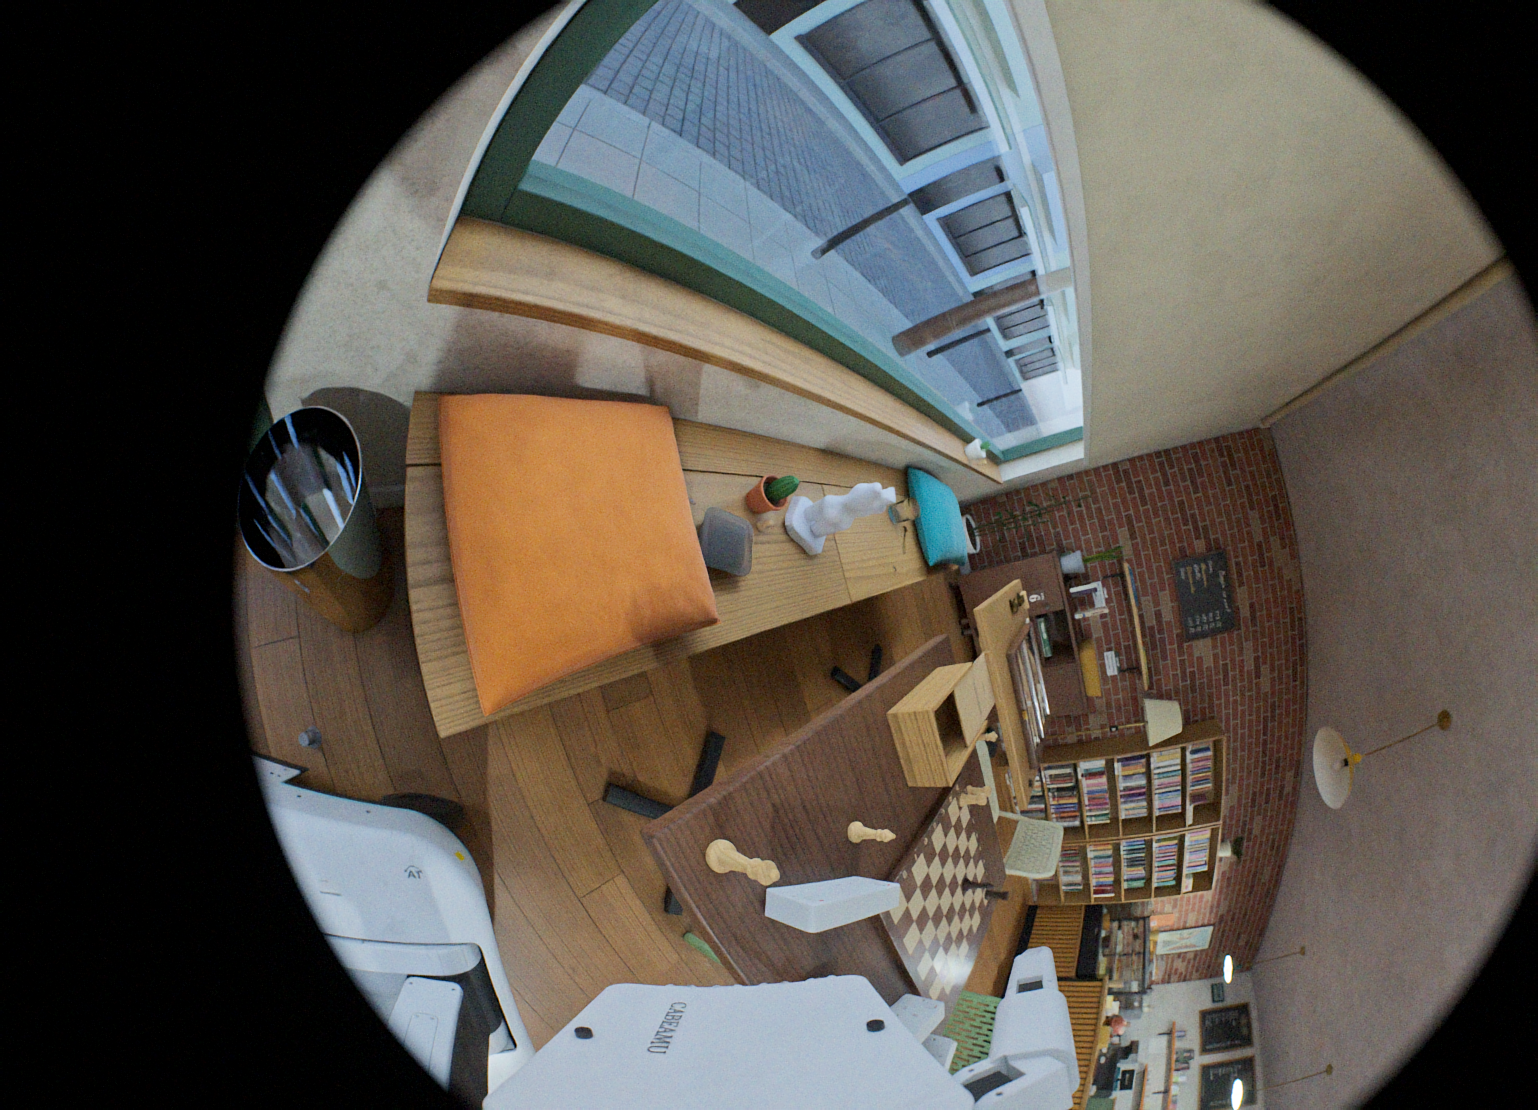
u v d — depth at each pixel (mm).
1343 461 1370
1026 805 1167
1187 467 2505
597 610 404
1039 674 1653
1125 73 124
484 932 195
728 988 71
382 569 266
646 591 478
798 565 965
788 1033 50
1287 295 478
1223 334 695
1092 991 2063
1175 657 2736
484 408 278
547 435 352
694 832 270
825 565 1064
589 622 394
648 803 771
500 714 326
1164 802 2627
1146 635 2819
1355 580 1481
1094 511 2868
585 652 393
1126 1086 1160
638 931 625
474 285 172
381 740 264
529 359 336
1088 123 197
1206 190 261
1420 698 884
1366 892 972
